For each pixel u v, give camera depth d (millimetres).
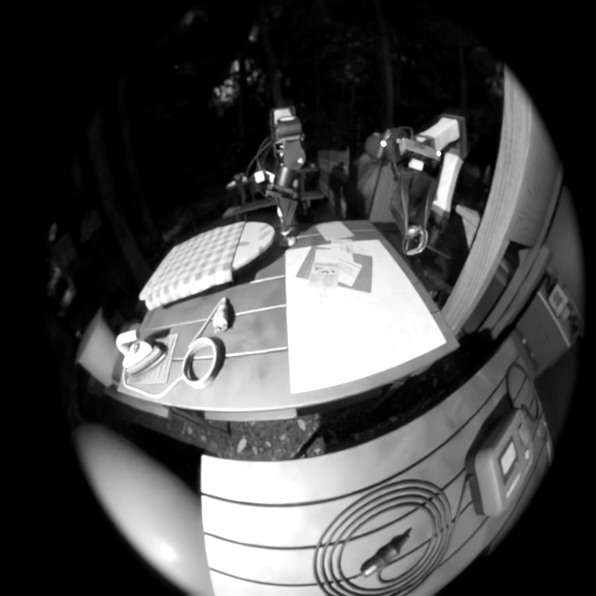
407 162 282
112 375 314
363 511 134
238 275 455
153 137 1915
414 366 257
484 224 204
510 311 533
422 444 182
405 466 167
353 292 385
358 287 389
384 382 248
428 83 2116
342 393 244
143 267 1510
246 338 318
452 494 105
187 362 265
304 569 73
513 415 97
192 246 470
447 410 205
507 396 163
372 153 1355
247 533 107
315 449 702
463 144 239
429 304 349
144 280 1558
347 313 346
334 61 3120
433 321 313
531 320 429
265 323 342
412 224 2180
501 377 198
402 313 335
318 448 704
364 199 2230
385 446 195
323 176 2712
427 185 243
